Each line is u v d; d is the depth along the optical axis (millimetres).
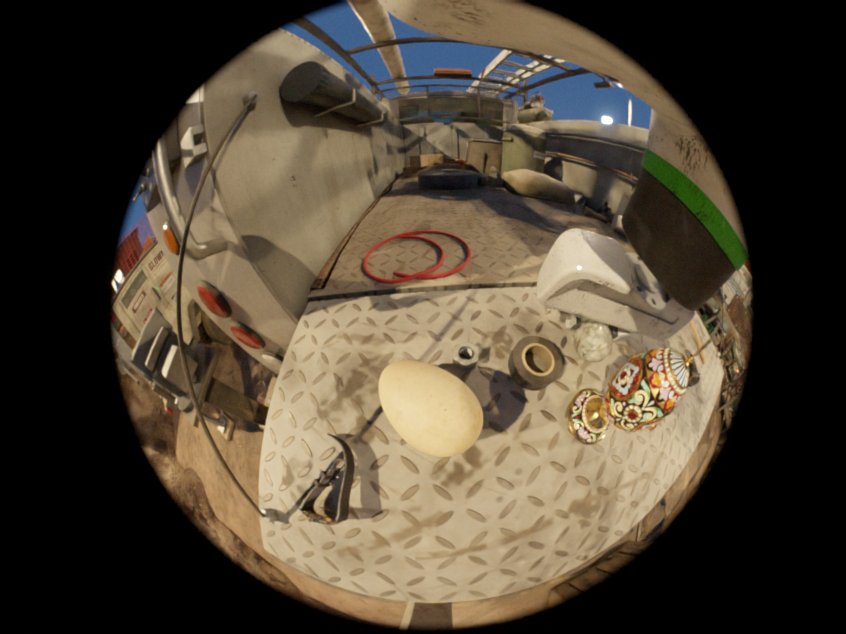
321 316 259
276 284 212
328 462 124
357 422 157
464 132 1507
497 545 61
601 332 142
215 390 175
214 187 75
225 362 1047
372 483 114
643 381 62
